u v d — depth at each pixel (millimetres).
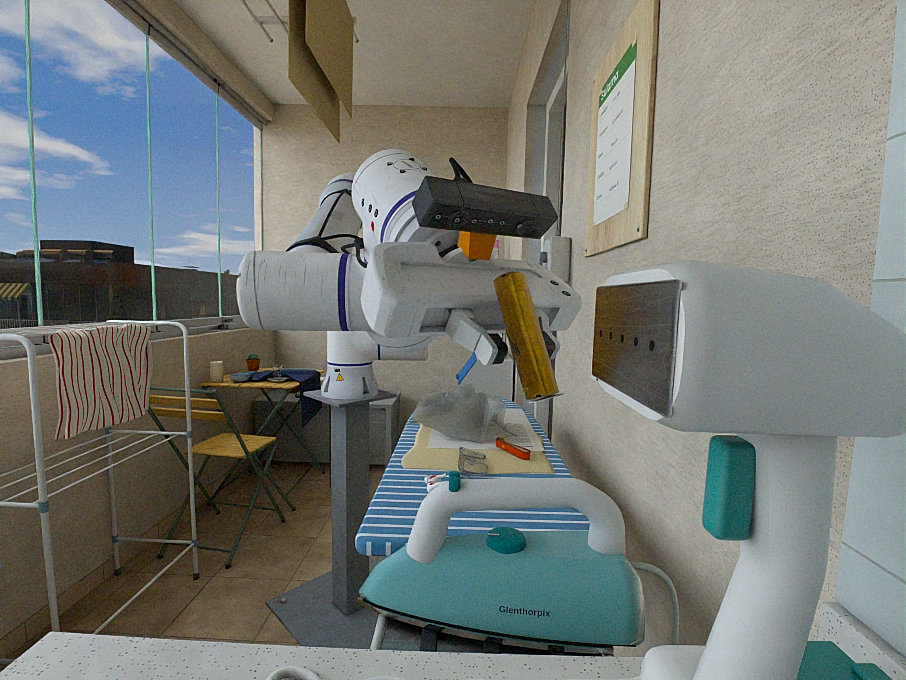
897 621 280
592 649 395
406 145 3205
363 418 1556
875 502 300
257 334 3061
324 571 1852
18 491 1383
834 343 156
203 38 2308
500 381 2393
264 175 3240
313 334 3350
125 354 1432
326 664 324
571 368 1193
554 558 420
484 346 314
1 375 1324
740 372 151
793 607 198
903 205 286
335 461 1566
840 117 346
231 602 1641
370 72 2713
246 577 1793
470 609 414
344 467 1526
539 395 299
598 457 941
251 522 2235
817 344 155
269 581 1773
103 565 1725
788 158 404
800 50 389
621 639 394
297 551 1993
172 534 1960
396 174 443
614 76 859
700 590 531
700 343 150
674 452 609
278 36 2342
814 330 155
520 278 313
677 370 157
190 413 1704
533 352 301
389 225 412
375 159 476
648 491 689
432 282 335
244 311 508
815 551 195
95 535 1696
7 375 1343
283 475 2839
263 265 507
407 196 412
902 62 286
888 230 296
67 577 1568
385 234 419
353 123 3195
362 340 1475
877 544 297
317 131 3204
